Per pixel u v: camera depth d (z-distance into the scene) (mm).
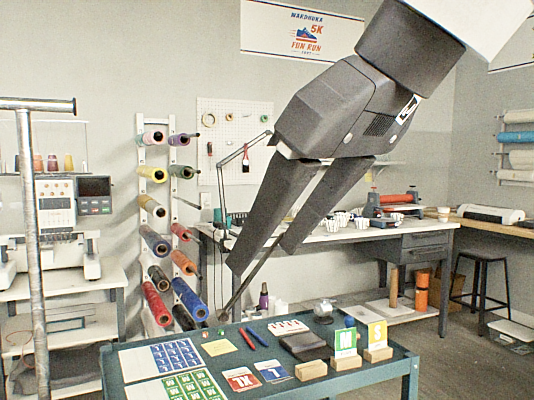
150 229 2581
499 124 3528
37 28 2438
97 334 2233
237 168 3069
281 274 3377
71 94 2559
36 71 2465
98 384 2252
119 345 1098
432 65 198
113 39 2619
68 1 2488
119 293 2200
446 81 3870
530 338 2863
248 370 987
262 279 3308
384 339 1061
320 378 956
